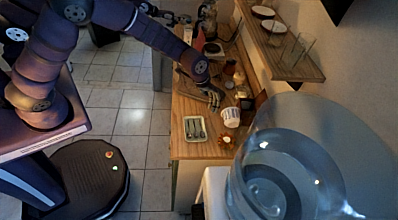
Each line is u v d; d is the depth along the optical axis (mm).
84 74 2399
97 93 2223
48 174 1089
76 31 493
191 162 941
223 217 651
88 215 1208
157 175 1695
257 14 917
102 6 472
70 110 793
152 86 2408
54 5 436
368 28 533
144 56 2787
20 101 588
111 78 2413
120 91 2287
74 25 473
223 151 919
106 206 1258
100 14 478
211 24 1488
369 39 528
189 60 653
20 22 802
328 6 584
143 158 1781
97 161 1449
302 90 805
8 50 815
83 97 2159
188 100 1108
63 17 452
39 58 505
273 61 705
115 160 1473
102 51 2743
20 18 800
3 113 771
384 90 487
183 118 1001
